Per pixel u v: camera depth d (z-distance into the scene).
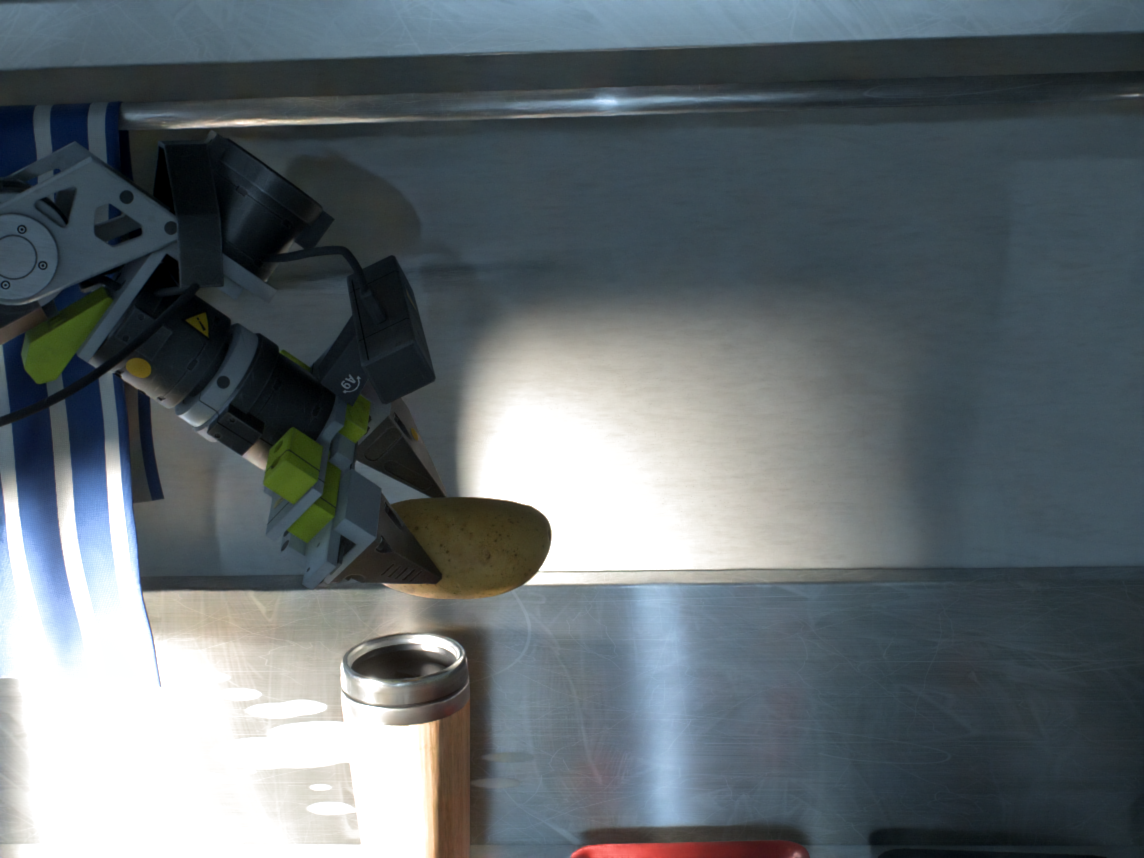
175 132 1.220
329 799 1.318
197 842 1.335
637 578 1.264
